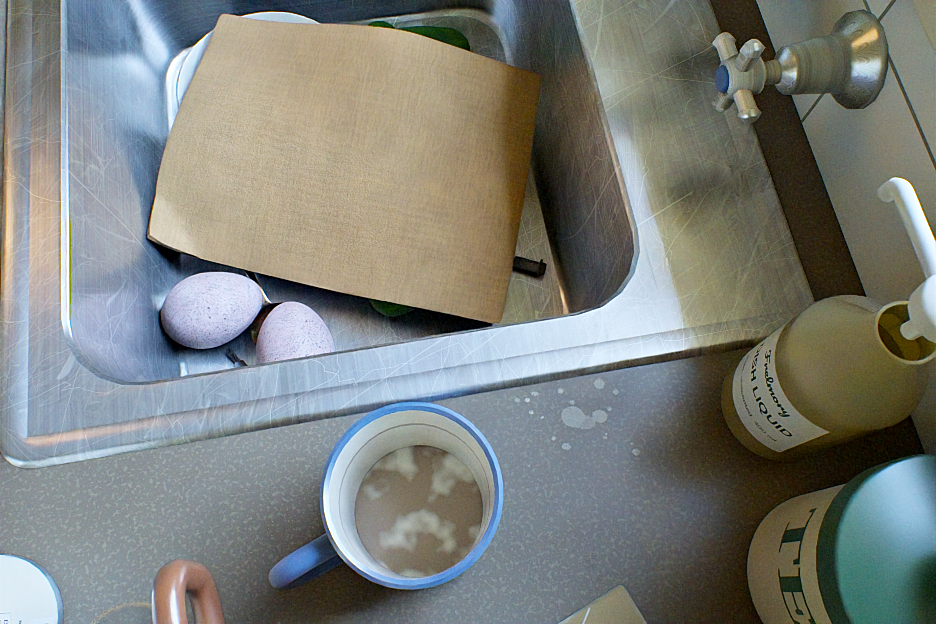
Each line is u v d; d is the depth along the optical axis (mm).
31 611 383
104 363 490
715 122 521
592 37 543
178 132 632
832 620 325
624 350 464
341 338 644
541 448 447
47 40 532
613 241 533
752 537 433
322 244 625
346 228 622
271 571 354
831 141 492
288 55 637
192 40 734
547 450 447
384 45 604
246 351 639
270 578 354
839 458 449
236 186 626
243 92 636
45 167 499
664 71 534
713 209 499
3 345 457
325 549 349
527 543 429
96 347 493
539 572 424
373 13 747
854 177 474
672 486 441
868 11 437
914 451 451
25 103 514
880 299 468
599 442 449
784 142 520
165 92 719
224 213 630
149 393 451
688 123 520
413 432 406
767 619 407
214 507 432
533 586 422
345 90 614
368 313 652
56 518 428
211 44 656
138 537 426
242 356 637
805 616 360
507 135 638
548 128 653
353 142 617
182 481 436
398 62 604
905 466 332
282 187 624
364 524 425
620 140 515
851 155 474
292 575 347
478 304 620
